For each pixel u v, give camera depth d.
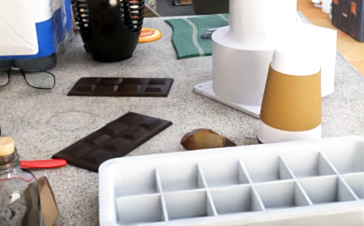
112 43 0.871
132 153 0.619
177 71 0.850
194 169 0.542
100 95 0.770
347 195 0.491
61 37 0.921
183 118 0.698
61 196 0.545
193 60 0.893
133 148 0.626
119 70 0.862
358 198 0.520
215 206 0.502
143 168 0.535
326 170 0.537
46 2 0.838
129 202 0.488
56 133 0.671
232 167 0.547
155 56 0.917
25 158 0.617
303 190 0.488
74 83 0.819
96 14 0.845
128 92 0.769
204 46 0.949
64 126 0.688
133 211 0.492
